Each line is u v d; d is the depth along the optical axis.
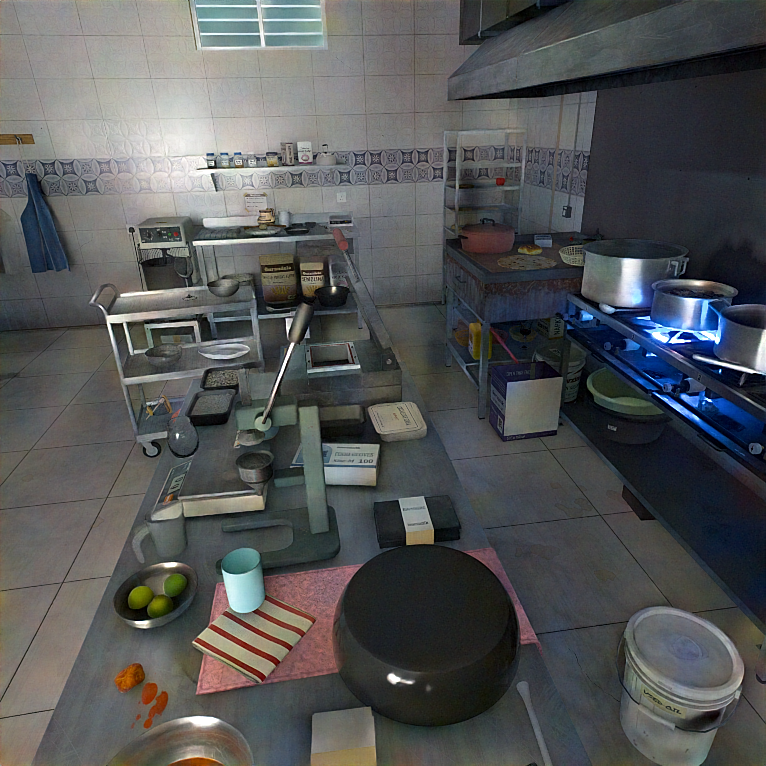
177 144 5.007
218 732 0.800
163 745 0.798
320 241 4.867
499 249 3.674
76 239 5.204
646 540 2.520
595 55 2.275
